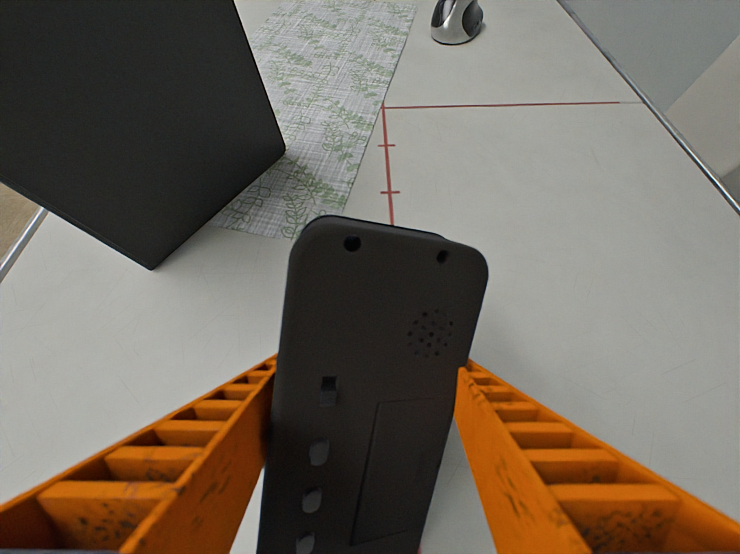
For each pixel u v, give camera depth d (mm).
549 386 186
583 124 321
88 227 175
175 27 165
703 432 173
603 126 319
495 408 65
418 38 422
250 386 74
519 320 208
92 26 137
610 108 336
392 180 278
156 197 202
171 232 224
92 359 195
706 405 180
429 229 249
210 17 177
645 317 209
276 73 371
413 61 390
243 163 253
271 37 421
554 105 340
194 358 195
